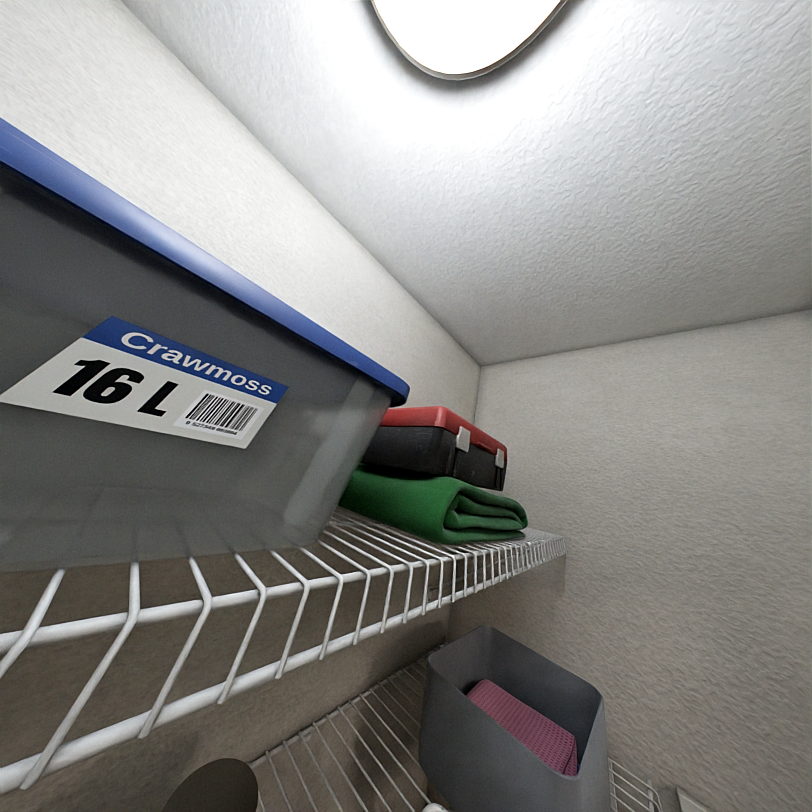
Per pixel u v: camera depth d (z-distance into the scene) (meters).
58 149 0.284
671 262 0.559
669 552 0.513
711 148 0.384
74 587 0.243
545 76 0.348
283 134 0.466
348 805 0.398
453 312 0.852
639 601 0.499
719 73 0.321
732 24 0.289
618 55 0.322
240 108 0.442
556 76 0.346
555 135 0.402
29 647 0.076
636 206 0.472
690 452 0.582
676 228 0.494
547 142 0.411
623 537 0.565
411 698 0.530
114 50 0.339
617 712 0.442
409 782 0.491
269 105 0.431
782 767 0.343
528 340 0.923
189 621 0.299
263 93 0.418
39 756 0.072
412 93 0.387
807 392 0.530
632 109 0.362
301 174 0.526
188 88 0.402
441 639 0.634
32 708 0.217
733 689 0.394
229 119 0.445
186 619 0.297
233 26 0.357
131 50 0.353
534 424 0.851
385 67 0.367
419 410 0.423
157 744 0.265
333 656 0.421
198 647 0.301
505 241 0.583
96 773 0.235
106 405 0.116
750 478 0.507
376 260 0.702
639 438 0.655
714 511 0.510
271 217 0.475
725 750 0.371
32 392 0.102
